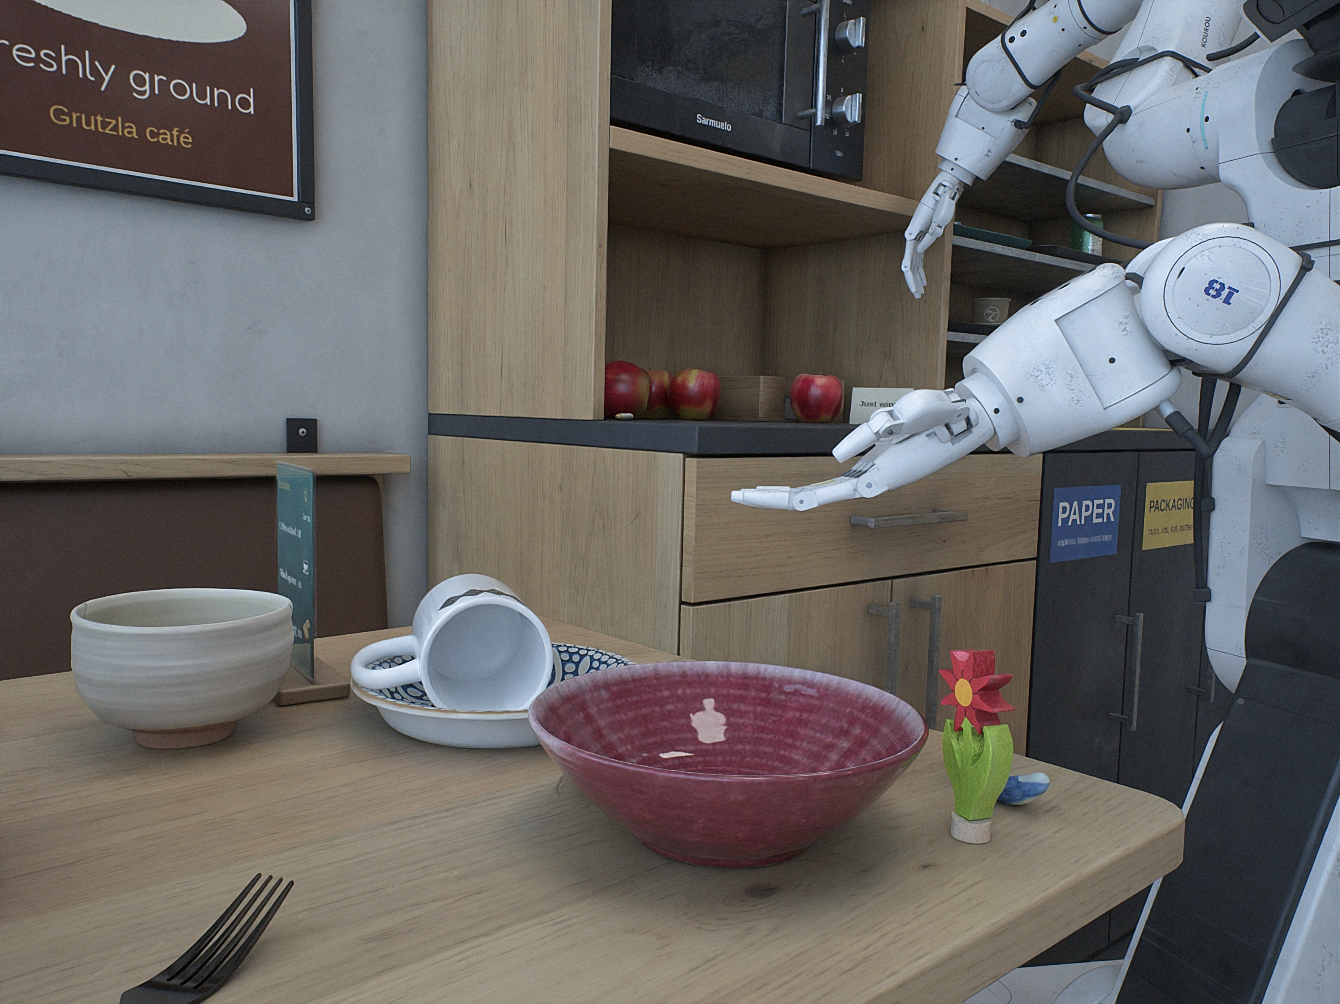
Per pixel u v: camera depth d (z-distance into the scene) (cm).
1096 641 163.8
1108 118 101.4
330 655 88.0
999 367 67.9
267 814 54.2
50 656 114.8
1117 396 67.7
